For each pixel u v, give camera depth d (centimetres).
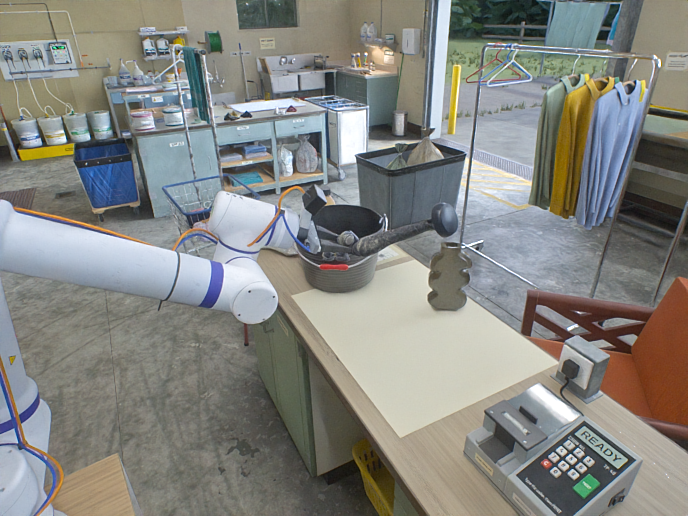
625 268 351.5
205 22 725.0
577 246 385.2
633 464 86.8
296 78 768.7
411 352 133.4
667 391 164.5
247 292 92.6
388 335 140.6
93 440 220.7
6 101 651.0
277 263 182.7
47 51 648.3
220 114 484.1
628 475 86.5
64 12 639.2
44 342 288.2
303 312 152.6
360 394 119.5
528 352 132.2
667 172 354.8
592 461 88.1
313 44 818.1
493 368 126.7
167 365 266.6
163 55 699.2
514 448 93.3
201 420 230.0
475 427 109.3
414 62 695.7
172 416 232.7
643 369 186.2
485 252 379.6
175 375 259.1
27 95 659.1
